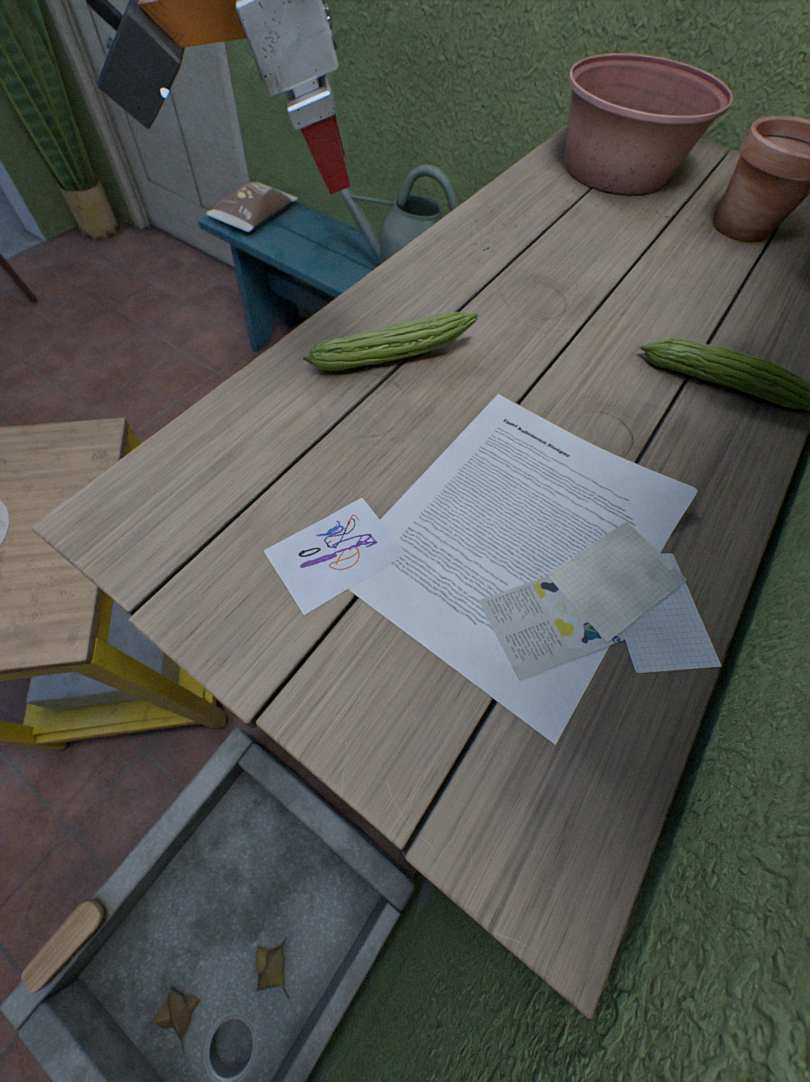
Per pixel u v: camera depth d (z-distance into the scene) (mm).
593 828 311
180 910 908
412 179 1063
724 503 445
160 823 881
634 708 349
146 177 1938
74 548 397
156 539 404
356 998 805
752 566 413
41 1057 725
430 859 299
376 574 395
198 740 1107
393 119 1146
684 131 645
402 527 417
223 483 436
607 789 322
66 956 754
